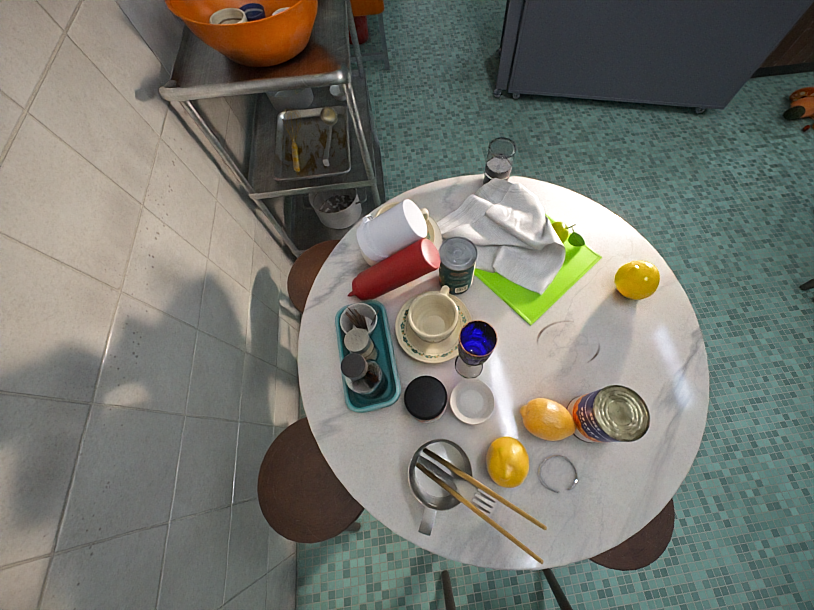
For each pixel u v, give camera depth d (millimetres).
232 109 1082
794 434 1224
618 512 487
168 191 736
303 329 605
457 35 2227
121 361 566
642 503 491
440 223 693
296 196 1472
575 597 1041
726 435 1224
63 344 479
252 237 1095
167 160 746
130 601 523
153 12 769
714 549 1087
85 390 500
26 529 408
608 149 1801
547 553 468
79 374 495
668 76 1718
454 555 468
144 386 604
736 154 1778
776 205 1641
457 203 716
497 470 450
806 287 1433
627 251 665
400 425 538
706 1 1432
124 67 661
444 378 567
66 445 464
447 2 2387
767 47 1551
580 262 654
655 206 1645
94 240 548
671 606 1030
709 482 1164
